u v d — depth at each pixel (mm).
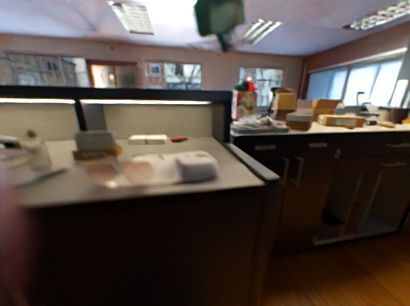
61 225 298
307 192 911
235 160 503
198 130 847
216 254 398
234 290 453
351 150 882
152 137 713
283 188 867
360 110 1220
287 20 2905
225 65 4777
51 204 278
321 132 795
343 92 4014
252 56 4852
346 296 900
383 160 955
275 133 754
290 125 870
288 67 5170
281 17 2806
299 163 838
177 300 420
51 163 463
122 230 326
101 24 3121
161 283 391
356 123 971
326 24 3032
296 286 947
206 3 333
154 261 366
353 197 1075
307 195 918
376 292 921
